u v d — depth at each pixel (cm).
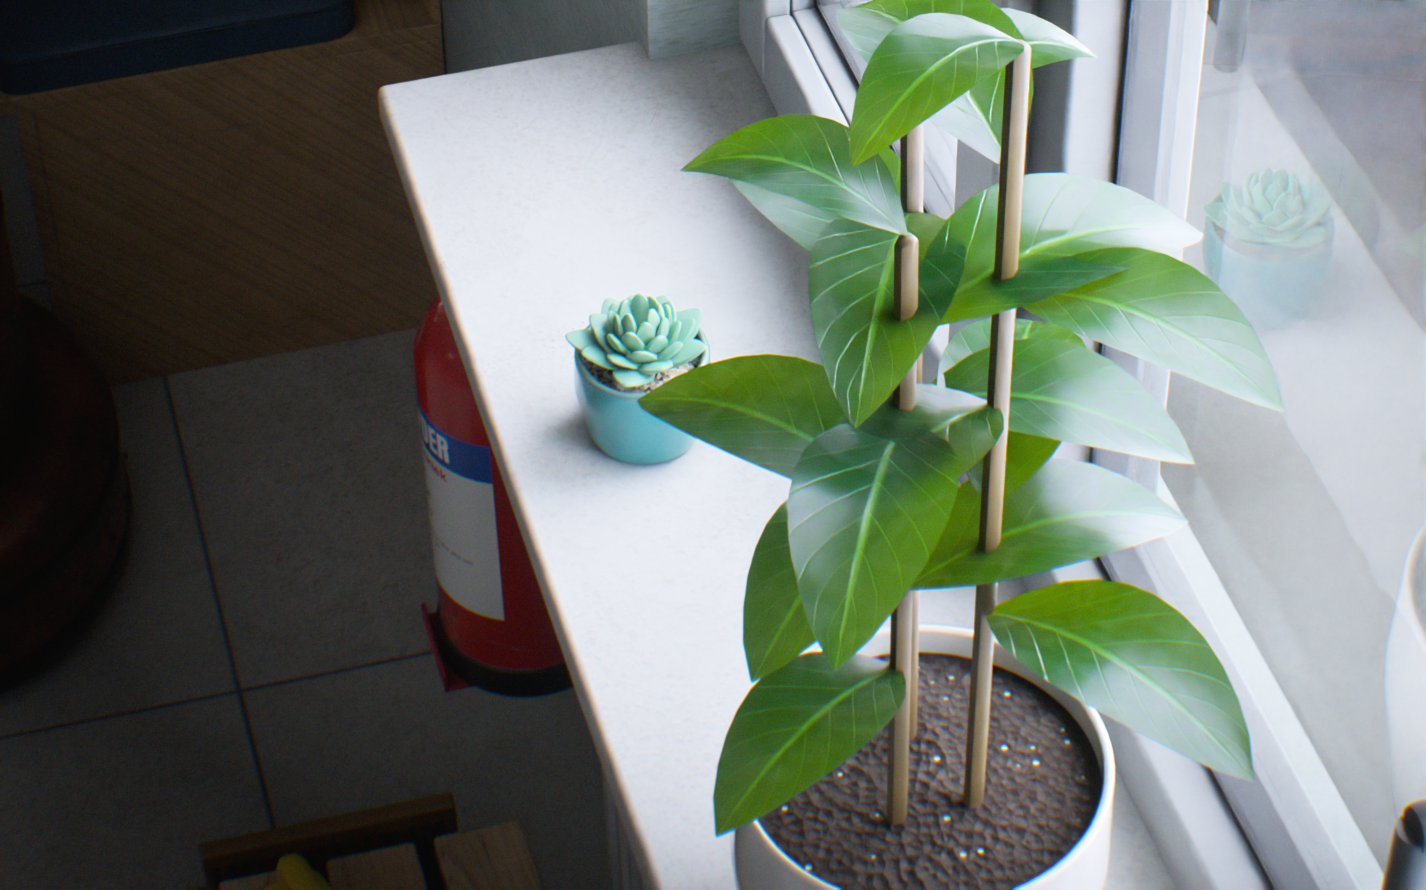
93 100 319.5
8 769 297.9
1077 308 132.4
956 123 131.9
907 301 132.6
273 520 326.1
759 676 141.0
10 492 300.1
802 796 155.6
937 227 138.1
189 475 331.2
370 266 343.1
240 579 319.3
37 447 305.1
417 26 327.3
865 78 123.7
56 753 299.8
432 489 258.8
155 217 330.4
